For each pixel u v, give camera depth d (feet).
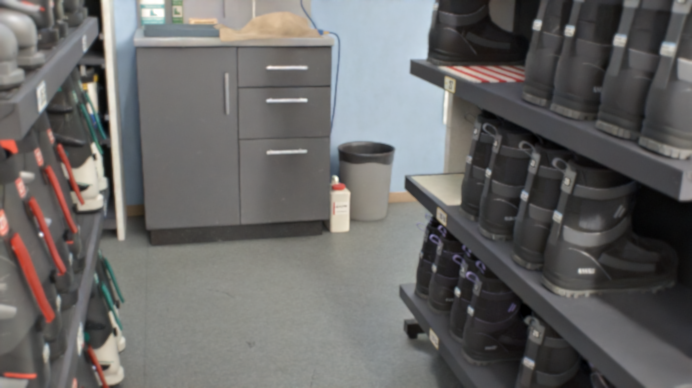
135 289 9.509
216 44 10.086
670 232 5.468
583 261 5.034
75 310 4.537
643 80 4.177
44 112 4.755
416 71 7.421
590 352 4.559
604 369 4.418
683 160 3.852
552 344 5.593
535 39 5.183
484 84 6.112
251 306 9.123
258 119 10.556
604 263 5.068
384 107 12.665
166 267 10.205
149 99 10.134
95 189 6.187
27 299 3.331
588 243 4.997
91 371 5.433
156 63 10.019
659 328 4.694
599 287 5.136
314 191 11.057
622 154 4.143
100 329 6.311
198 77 10.199
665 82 3.852
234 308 9.060
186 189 10.608
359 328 8.640
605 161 4.308
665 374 4.162
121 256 10.540
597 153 4.384
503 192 6.014
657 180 3.856
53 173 4.370
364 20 12.160
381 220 12.248
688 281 5.299
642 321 4.783
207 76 10.223
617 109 4.281
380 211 12.210
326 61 10.540
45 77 3.585
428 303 7.734
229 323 8.685
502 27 7.733
